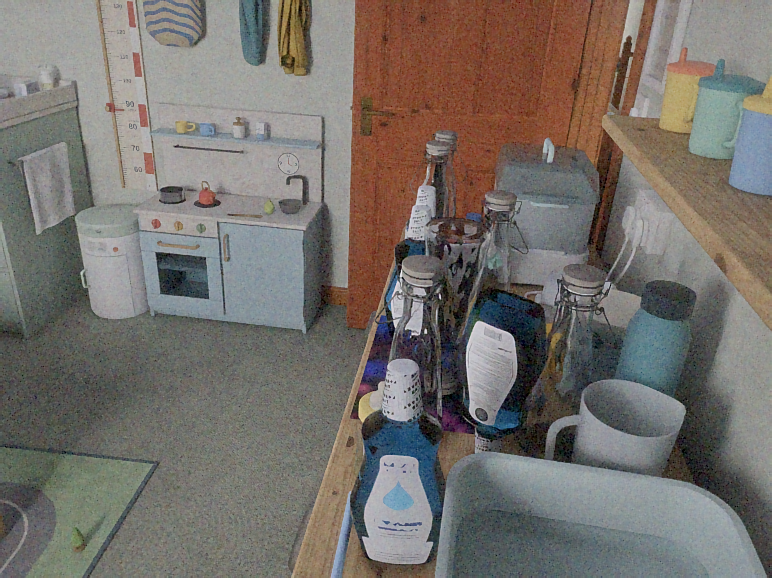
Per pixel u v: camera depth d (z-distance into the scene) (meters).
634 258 1.385
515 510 0.756
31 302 2.683
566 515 0.747
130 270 2.809
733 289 0.886
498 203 1.075
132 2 2.620
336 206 2.908
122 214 2.777
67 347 2.646
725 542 0.673
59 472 1.996
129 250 2.773
